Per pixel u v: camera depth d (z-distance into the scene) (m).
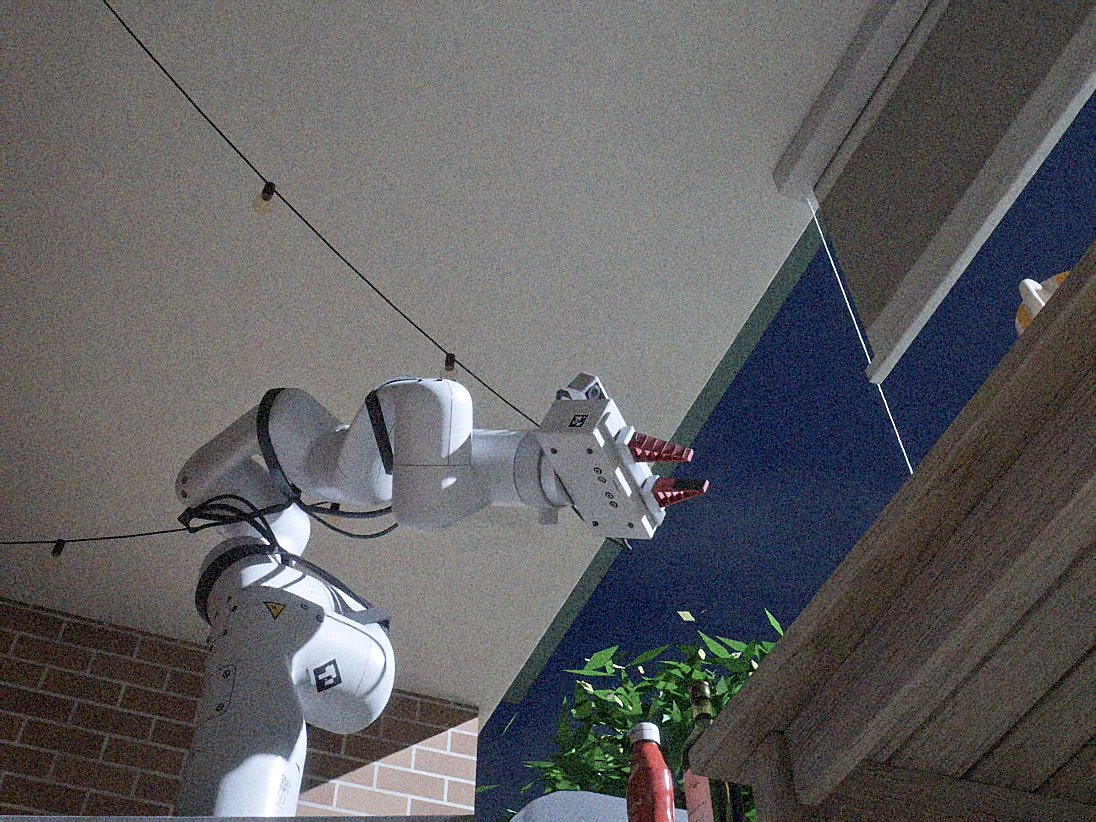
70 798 3.109
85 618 3.568
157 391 3.132
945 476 0.809
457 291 3.029
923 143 2.390
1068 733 0.983
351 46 2.661
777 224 2.991
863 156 2.630
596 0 2.646
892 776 0.975
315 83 2.702
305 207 2.869
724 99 2.797
